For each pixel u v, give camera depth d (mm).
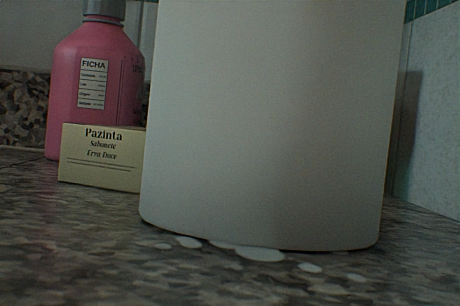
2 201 270
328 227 225
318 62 219
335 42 220
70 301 141
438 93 459
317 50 218
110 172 344
